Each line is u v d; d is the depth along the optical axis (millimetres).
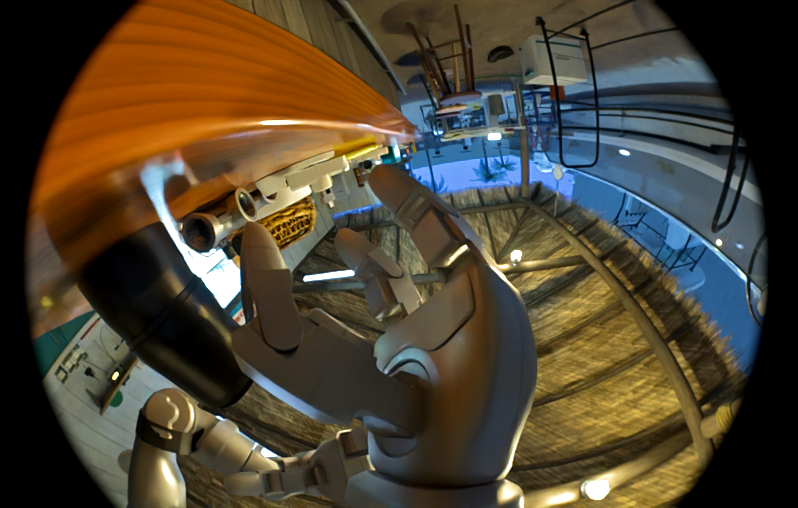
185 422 95
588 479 416
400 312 137
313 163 158
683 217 970
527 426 1503
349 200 4528
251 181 123
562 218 2964
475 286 65
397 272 137
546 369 1811
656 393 611
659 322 901
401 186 103
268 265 54
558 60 801
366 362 52
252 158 57
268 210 324
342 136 99
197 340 54
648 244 2641
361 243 138
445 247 88
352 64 674
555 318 2126
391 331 100
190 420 101
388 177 104
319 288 3041
